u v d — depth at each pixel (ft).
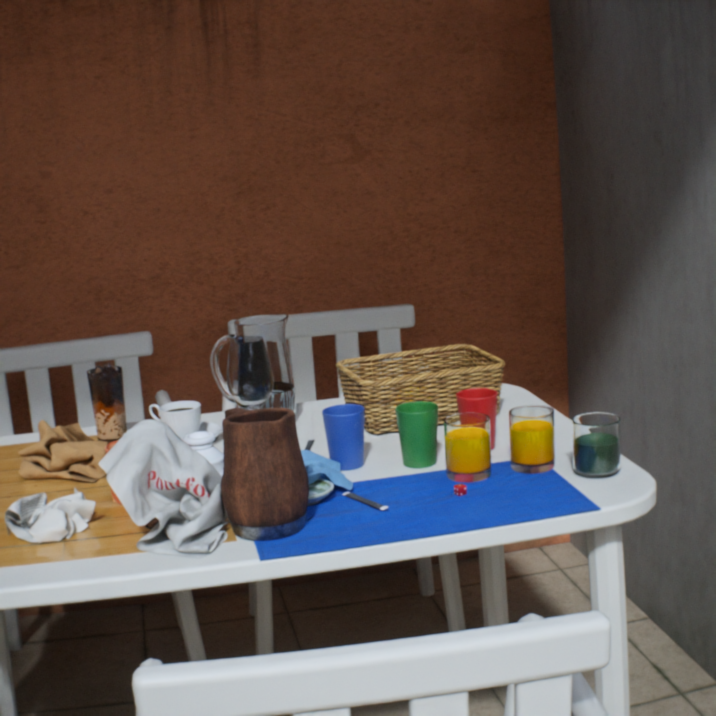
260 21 9.420
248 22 9.401
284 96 9.596
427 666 3.463
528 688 3.566
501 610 8.150
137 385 9.126
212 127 9.530
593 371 9.980
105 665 9.065
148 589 5.028
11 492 6.252
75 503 5.593
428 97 9.844
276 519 5.275
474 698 8.183
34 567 5.135
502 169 10.111
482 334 10.390
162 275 9.704
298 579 10.524
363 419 6.282
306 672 3.415
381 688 3.459
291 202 9.798
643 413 8.988
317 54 9.575
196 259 9.735
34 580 4.980
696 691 7.878
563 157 10.081
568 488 5.715
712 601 7.981
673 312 8.248
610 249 9.294
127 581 5.000
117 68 9.263
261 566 5.111
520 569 10.484
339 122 9.736
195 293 9.793
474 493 5.762
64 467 6.448
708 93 7.244
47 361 8.885
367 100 9.744
